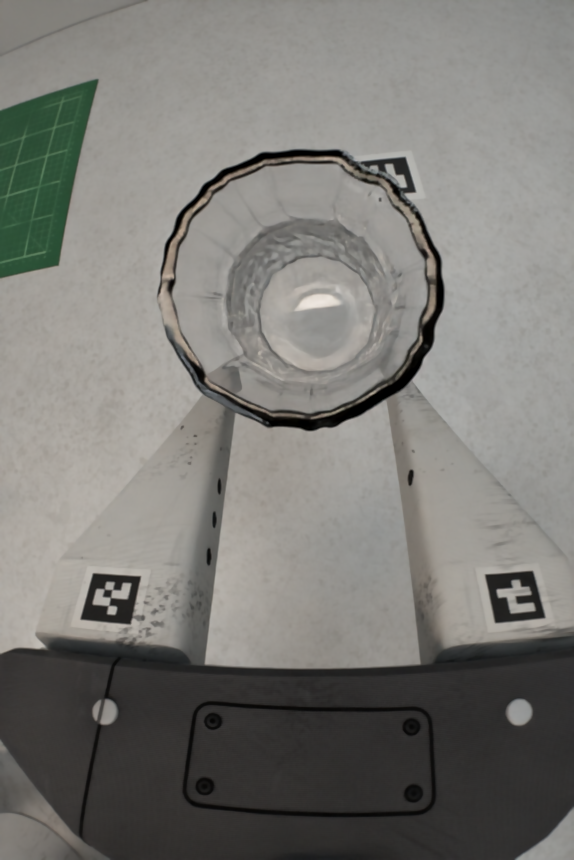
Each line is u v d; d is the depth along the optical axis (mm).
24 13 526
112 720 86
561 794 70
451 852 66
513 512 129
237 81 502
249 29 517
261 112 488
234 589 413
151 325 461
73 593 116
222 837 71
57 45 568
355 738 84
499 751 78
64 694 91
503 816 69
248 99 494
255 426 432
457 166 447
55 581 119
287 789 77
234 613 410
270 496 421
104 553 124
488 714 84
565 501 387
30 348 477
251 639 405
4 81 571
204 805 75
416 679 91
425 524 131
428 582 121
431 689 89
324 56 493
